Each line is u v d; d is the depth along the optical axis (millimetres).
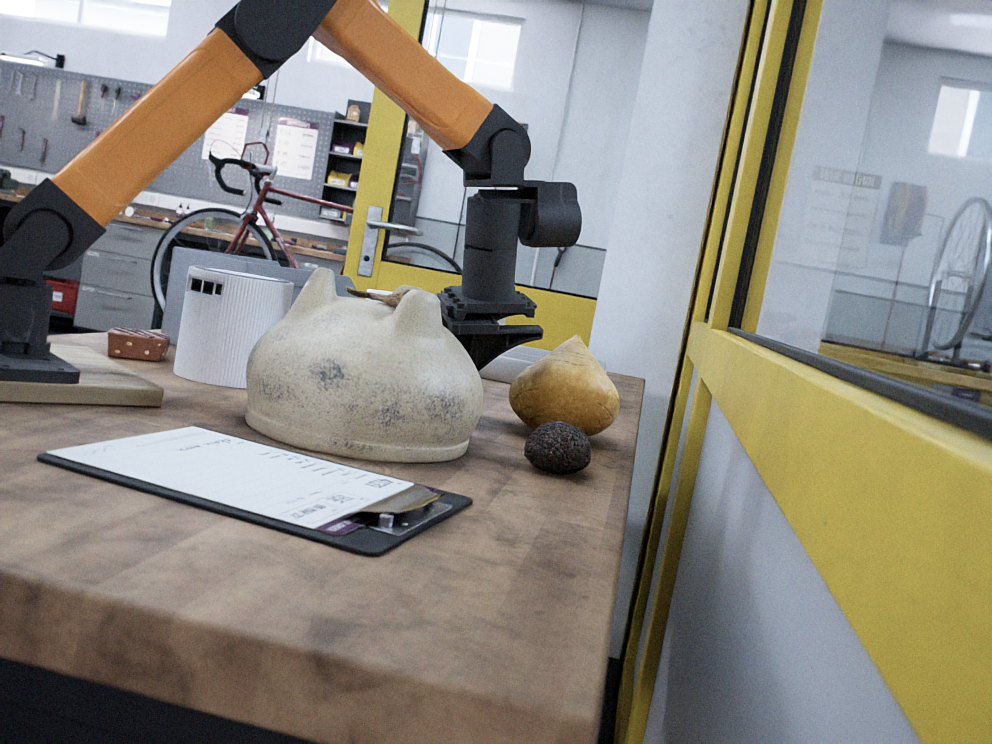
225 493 550
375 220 2501
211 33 784
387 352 724
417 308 745
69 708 445
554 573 525
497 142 899
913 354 3712
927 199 4065
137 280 5988
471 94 891
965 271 3694
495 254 935
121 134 769
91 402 735
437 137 916
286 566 459
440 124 886
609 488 780
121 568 418
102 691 442
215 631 378
